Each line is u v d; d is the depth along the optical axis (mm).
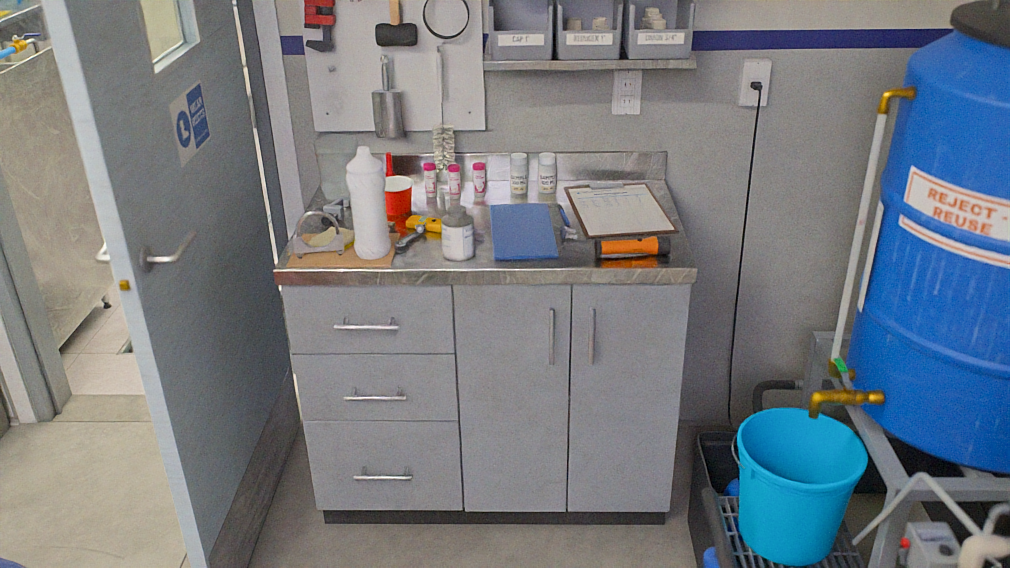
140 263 1688
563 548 2372
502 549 2372
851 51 2261
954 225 1587
